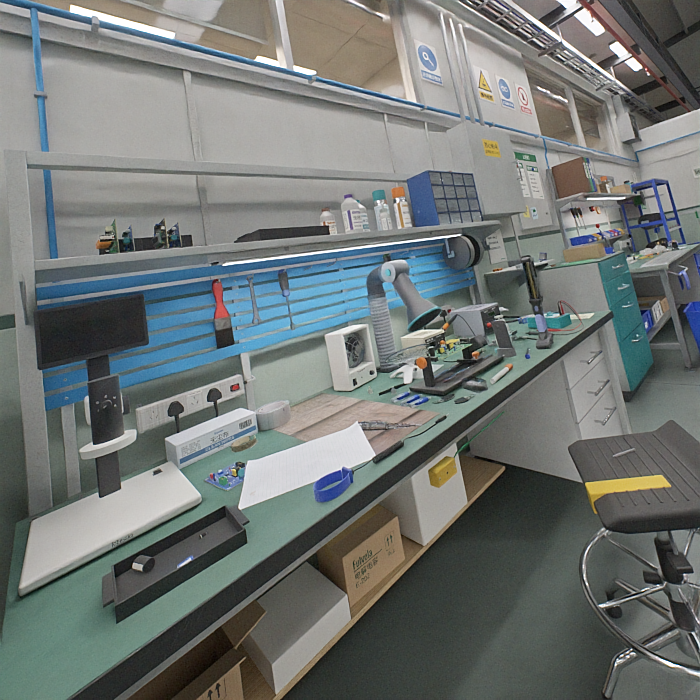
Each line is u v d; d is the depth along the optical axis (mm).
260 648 966
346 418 1077
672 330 3833
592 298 2575
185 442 981
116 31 1250
